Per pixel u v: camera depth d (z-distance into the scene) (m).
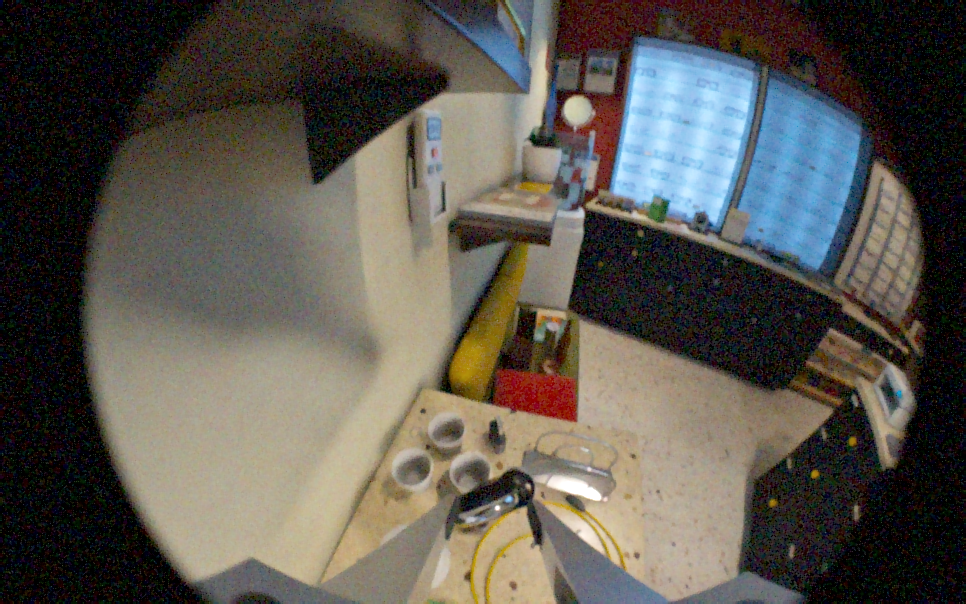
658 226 1.545
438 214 0.398
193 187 0.097
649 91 1.473
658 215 1.532
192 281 0.110
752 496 0.964
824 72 0.669
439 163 0.358
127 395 0.061
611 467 0.381
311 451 0.234
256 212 0.149
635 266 1.765
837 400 1.305
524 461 0.408
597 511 0.343
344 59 0.077
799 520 0.518
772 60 0.898
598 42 1.468
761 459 1.138
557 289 1.578
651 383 1.672
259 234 0.156
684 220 1.634
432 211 0.363
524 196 0.677
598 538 0.308
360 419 0.325
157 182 0.071
